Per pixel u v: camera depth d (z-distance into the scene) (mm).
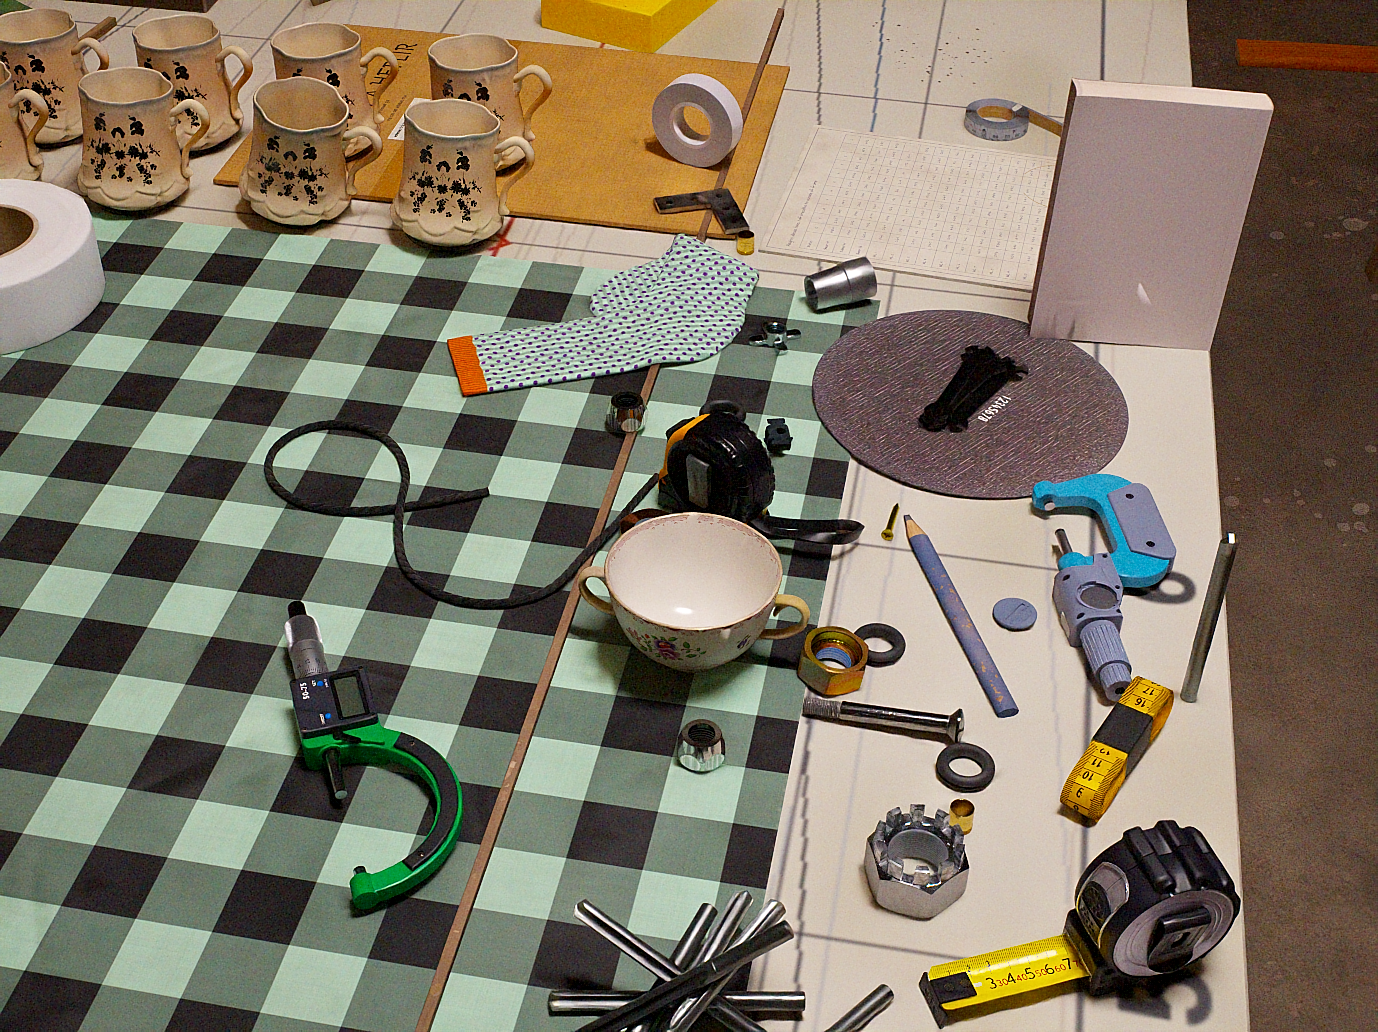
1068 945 878
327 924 887
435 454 1176
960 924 898
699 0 1695
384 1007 851
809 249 1381
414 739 957
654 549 1041
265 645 1037
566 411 1215
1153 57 1658
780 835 940
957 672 1035
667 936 885
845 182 1461
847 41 1670
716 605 1049
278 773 962
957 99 1584
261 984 859
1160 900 824
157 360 1252
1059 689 1026
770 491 1098
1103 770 946
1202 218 1225
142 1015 844
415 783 959
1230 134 1185
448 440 1188
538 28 1679
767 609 986
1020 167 1486
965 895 912
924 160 1492
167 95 1362
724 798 955
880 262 1368
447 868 915
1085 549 1120
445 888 905
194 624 1049
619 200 1427
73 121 1473
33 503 1131
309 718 961
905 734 997
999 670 1037
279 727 988
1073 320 1284
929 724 987
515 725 992
